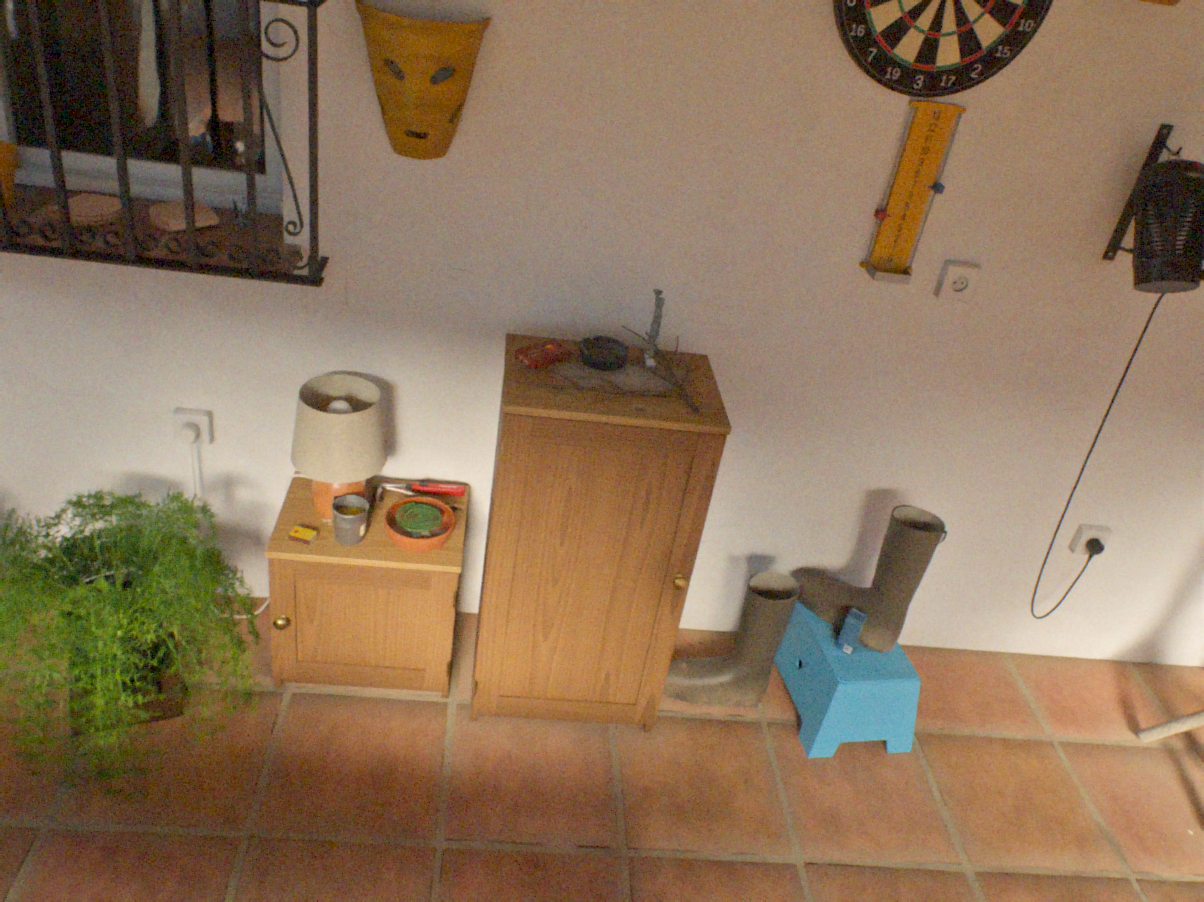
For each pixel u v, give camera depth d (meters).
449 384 2.397
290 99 2.025
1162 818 2.505
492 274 2.250
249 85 1.871
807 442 2.536
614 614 2.272
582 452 2.030
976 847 2.347
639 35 1.990
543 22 1.969
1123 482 2.652
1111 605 2.892
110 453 2.457
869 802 2.416
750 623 2.470
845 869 2.243
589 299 2.294
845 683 2.430
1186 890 2.327
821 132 2.112
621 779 2.370
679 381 2.147
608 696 2.414
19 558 2.127
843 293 2.316
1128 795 2.555
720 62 2.025
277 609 2.297
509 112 2.059
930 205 2.197
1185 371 2.474
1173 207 2.035
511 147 2.098
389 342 2.329
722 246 2.239
